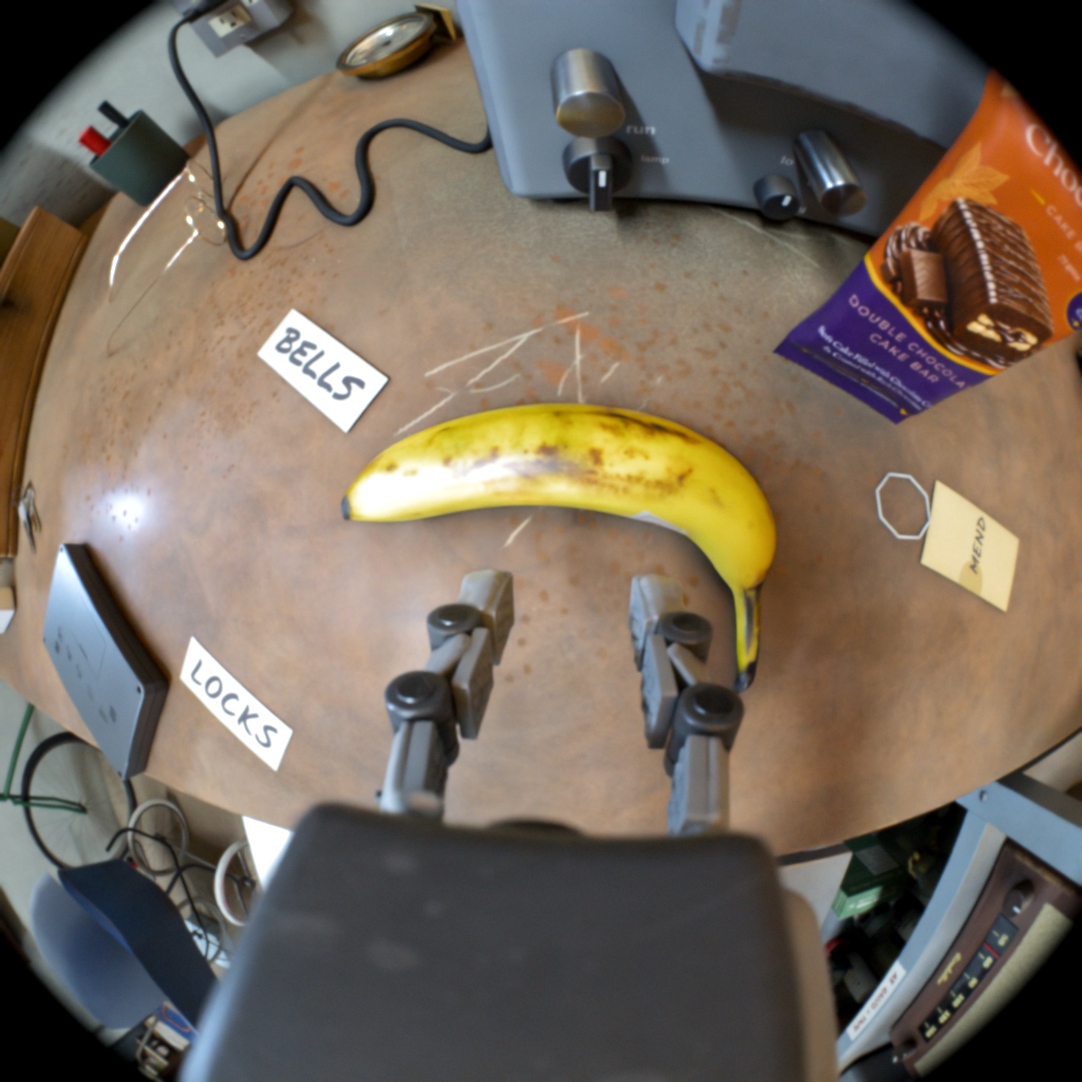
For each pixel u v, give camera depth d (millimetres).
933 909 187
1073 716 145
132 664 196
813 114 95
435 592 198
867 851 476
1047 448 161
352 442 205
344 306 209
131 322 233
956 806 524
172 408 221
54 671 234
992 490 169
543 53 90
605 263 196
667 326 192
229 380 215
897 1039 122
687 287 191
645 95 108
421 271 205
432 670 90
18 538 249
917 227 72
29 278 191
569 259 197
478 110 208
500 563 196
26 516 247
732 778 181
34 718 942
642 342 193
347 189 214
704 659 99
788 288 186
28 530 238
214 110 232
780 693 181
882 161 105
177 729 213
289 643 205
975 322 82
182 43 111
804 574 182
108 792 1265
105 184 246
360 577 202
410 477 164
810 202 151
